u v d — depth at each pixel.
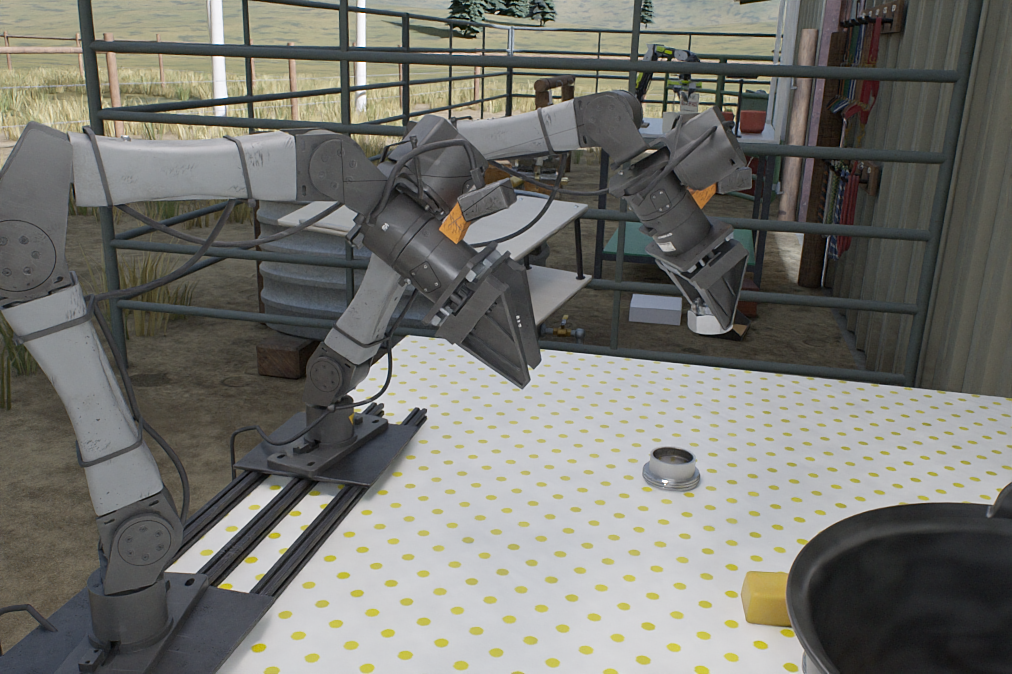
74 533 2.526
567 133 0.986
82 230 6.401
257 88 23.012
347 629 0.898
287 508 1.109
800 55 6.865
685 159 0.952
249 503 1.135
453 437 1.345
